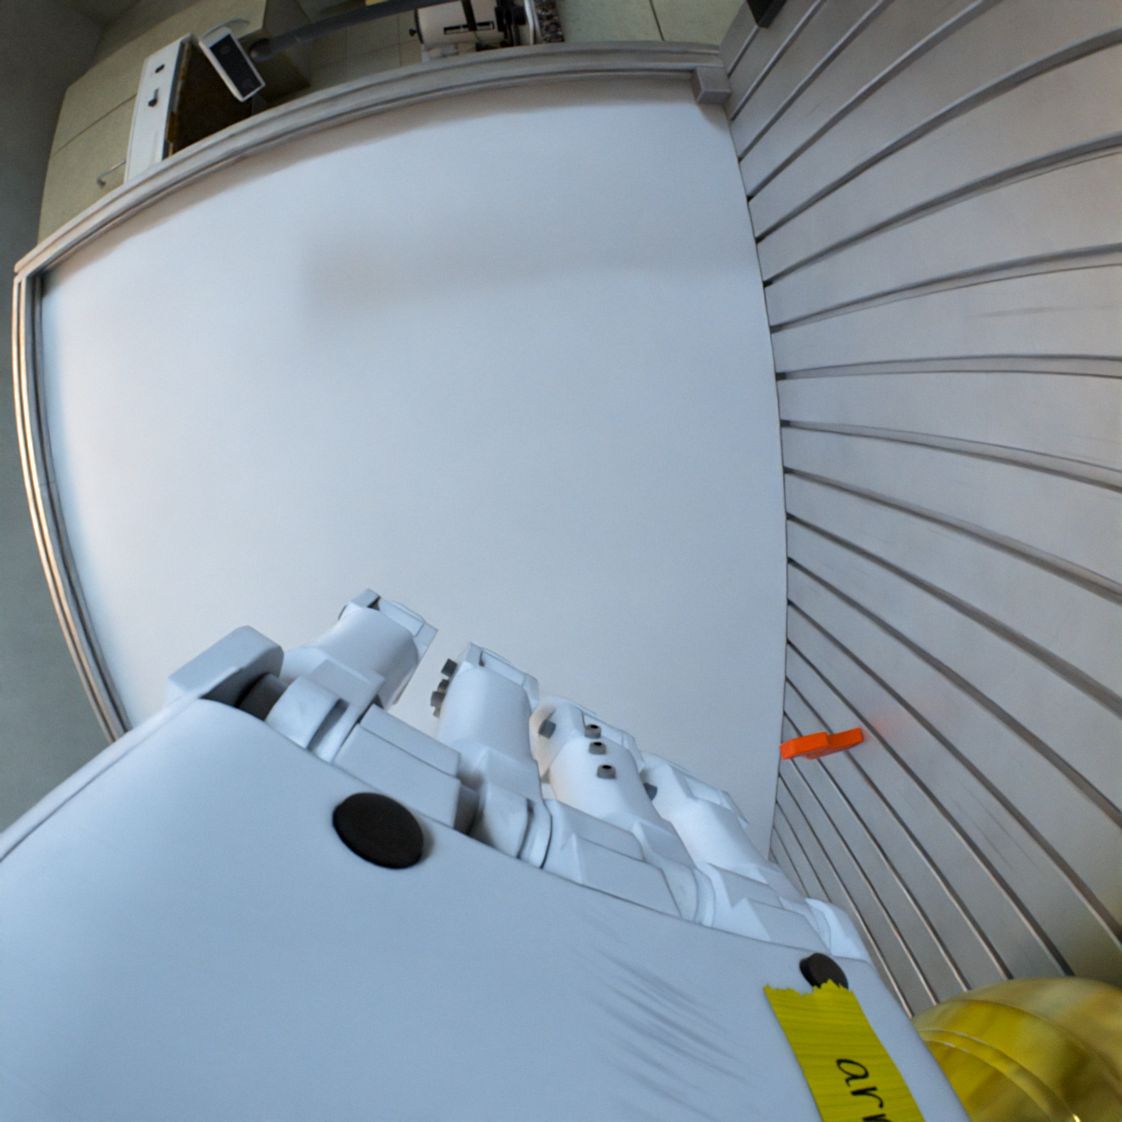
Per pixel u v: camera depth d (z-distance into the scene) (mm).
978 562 278
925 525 335
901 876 369
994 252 195
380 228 496
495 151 475
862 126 257
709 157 479
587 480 586
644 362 551
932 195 225
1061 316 163
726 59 396
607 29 479
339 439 563
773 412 568
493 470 580
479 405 559
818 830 566
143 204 440
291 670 54
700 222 504
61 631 1103
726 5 455
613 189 492
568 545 606
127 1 557
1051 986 104
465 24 717
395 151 468
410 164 474
